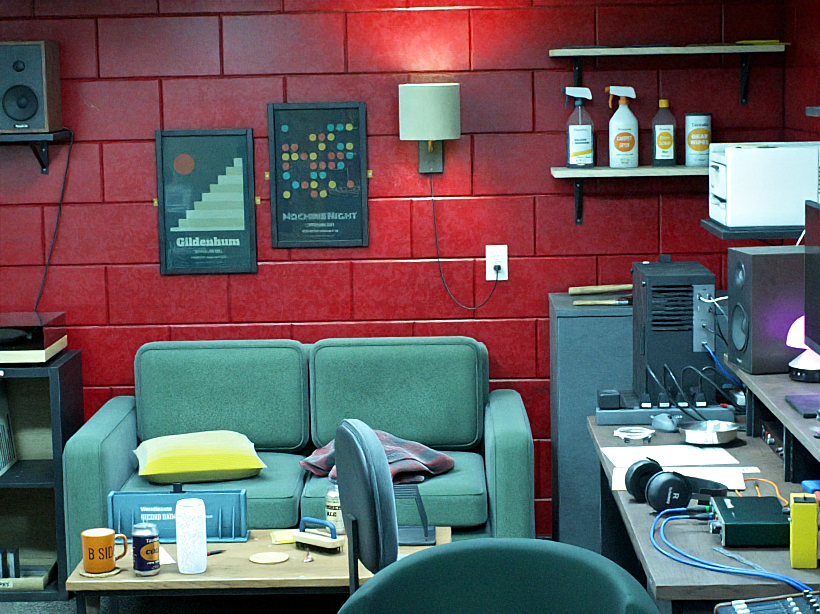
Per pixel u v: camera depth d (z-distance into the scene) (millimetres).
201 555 4657
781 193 4854
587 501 5880
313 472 5709
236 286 6279
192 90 6200
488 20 6155
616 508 4886
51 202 6254
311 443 6144
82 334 6308
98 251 6272
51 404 5892
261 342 6002
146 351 6006
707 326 4921
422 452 5708
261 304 6286
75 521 5534
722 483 4069
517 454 5486
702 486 3955
